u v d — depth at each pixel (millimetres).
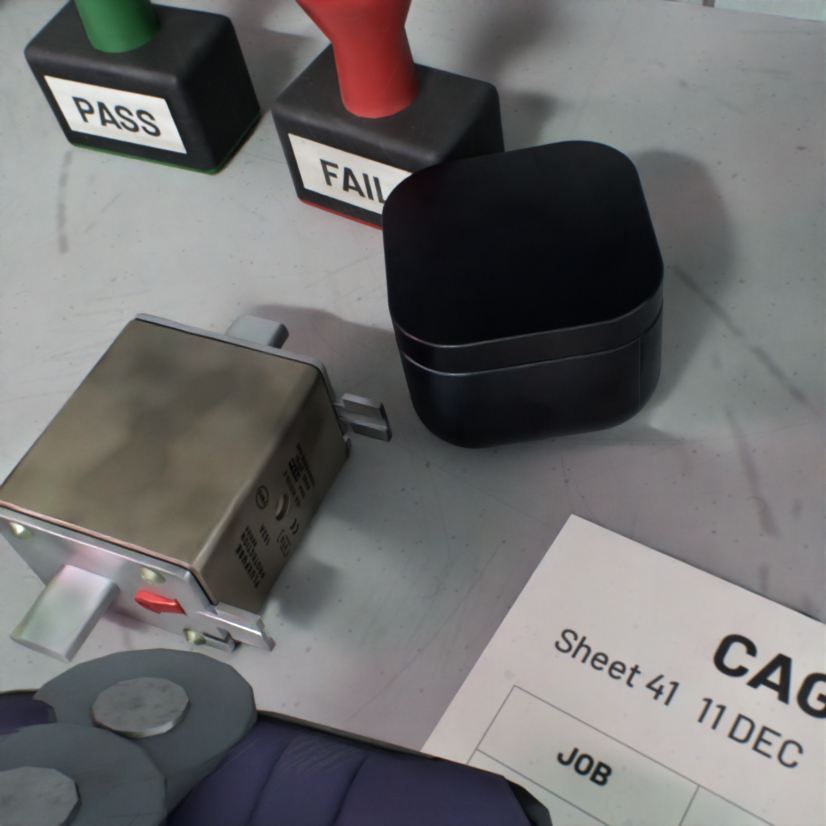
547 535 214
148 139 292
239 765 91
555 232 207
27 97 328
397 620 208
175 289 272
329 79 262
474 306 199
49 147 313
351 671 203
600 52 301
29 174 307
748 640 194
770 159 267
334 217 279
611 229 206
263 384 209
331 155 259
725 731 185
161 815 83
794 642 193
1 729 91
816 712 185
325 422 217
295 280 267
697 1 643
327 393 215
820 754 181
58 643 197
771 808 177
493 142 259
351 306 259
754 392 227
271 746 93
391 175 252
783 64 286
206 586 192
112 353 220
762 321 238
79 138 304
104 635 216
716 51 294
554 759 187
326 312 259
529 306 197
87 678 99
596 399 208
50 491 201
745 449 219
